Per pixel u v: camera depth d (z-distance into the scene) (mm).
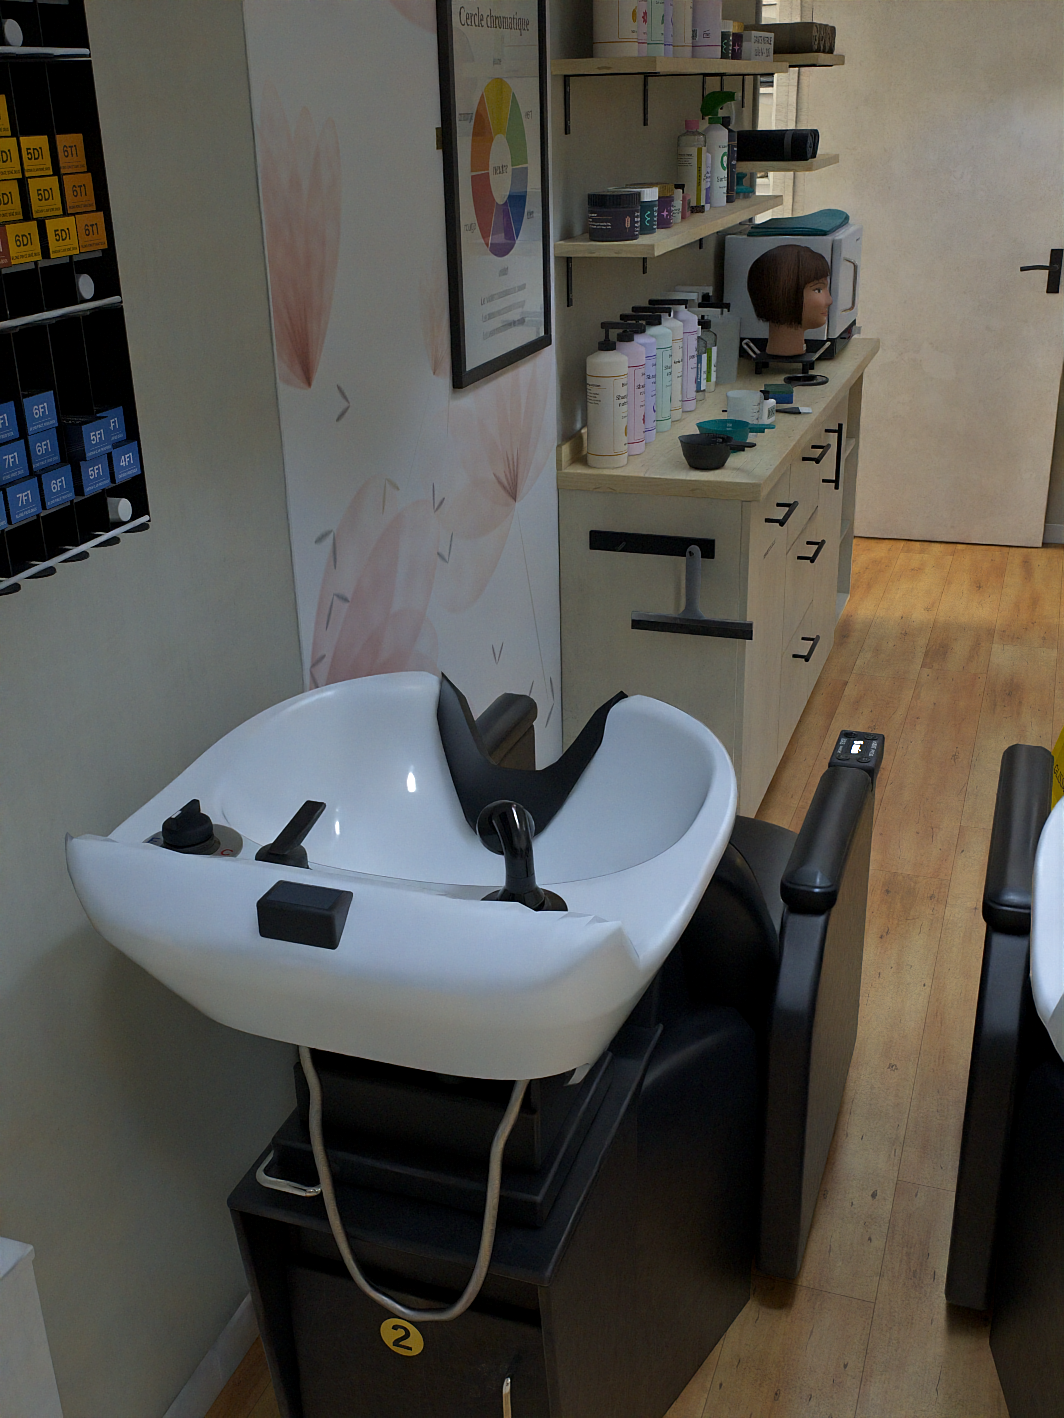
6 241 1088
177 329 1644
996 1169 1918
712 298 3989
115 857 1281
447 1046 1239
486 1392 1577
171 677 1710
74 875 1290
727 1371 2011
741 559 2909
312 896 1203
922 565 5339
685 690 3056
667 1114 1753
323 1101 1525
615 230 2771
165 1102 1801
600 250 2771
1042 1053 1991
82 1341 1686
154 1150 1789
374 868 1662
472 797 1676
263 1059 2035
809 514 3590
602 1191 1558
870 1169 2378
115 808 1631
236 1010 1315
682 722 1588
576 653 3109
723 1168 1930
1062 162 4976
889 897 3170
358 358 2073
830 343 3870
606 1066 1624
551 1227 1449
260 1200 1495
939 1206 2295
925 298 5273
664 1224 1808
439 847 1678
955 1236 1982
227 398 1759
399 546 2276
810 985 1921
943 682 4295
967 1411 1940
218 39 1657
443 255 2314
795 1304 2118
